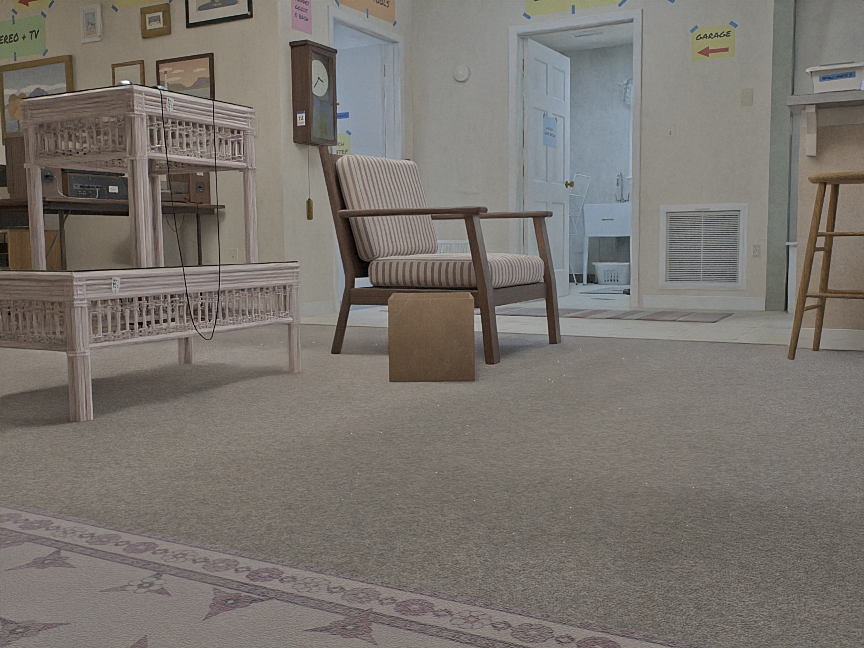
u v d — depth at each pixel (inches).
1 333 98.61
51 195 180.15
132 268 115.02
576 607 44.80
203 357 144.87
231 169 121.49
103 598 45.80
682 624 42.70
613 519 58.82
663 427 87.36
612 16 237.07
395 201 152.91
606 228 353.46
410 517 59.70
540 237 157.52
